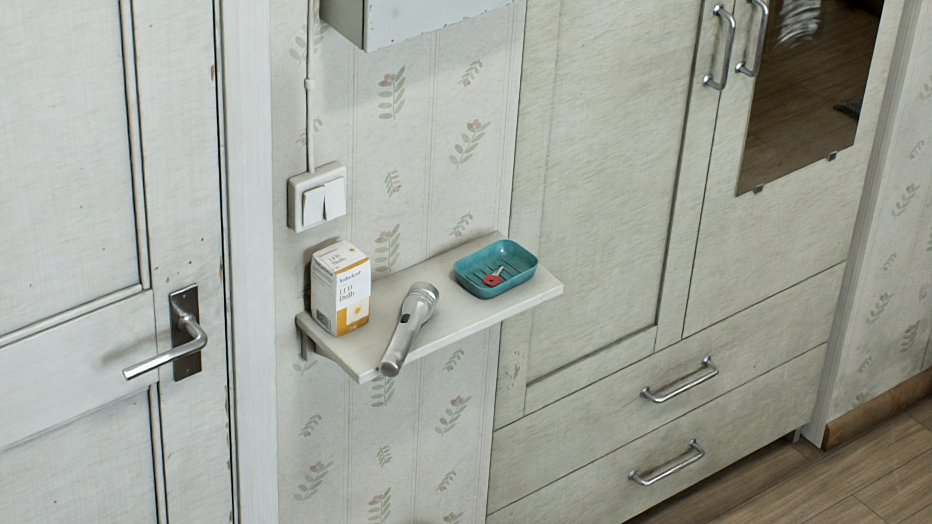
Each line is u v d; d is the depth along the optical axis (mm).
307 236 2566
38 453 2488
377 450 2923
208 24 2262
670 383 3398
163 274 2437
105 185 2314
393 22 2299
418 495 3057
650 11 2813
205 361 2574
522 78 2701
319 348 2663
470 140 2670
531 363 3108
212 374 2597
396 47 2479
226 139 2372
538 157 2820
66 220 2305
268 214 2478
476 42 2569
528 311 3012
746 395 3594
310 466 2840
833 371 3735
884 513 3718
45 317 2368
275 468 2770
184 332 2511
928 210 3606
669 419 3464
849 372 3758
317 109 2449
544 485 3318
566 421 3252
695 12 2882
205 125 2345
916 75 3319
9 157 2200
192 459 2666
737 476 3780
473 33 2556
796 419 3771
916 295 3761
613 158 2950
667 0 2824
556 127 2821
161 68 2253
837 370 3725
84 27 2168
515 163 2794
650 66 2884
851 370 3759
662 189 3076
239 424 2675
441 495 3097
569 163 2887
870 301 3655
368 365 2556
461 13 2365
